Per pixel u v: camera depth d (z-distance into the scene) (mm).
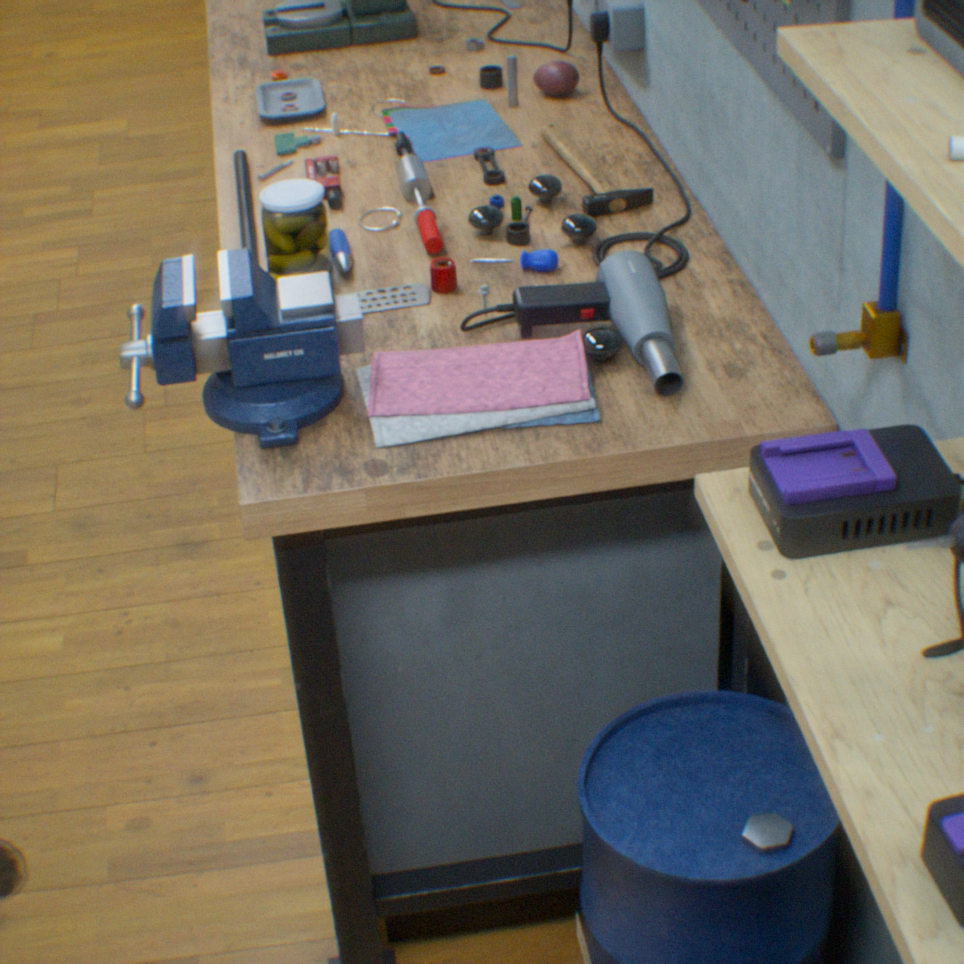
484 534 2177
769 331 2196
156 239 4554
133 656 3139
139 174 4915
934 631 1263
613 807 2001
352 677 2266
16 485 3620
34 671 3113
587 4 2868
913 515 1339
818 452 1384
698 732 2098
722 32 2267
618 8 2684
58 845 2746
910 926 1032
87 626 3217
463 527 2166
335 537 2025
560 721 2370
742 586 1333
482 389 2068
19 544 3443
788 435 2012
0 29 6111
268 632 3181
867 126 1086
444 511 1988
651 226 2454
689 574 2268
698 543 2243
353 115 2846
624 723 2110
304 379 2059
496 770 2400
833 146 1851
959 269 1585
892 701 1203
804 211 2035
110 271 4417
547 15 3212
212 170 4904
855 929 2197
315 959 2535
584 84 2912
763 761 2050
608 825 1977
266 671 3091
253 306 1982
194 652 3142
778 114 2078
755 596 1309
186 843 2744
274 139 2781
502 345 2153
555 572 2228
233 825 2775
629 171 2611
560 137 2669
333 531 2020
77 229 4637
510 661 2296
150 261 4449
